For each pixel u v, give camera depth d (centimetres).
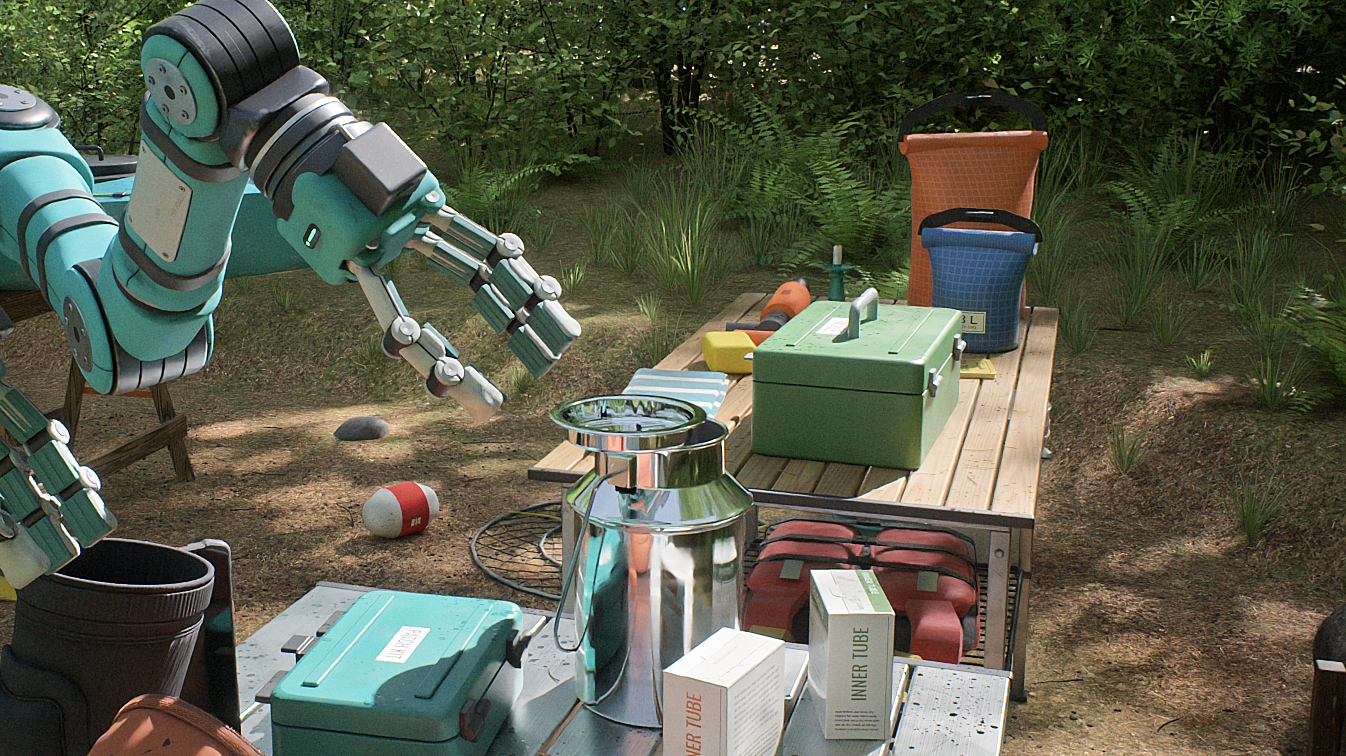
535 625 129.1
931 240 239.5
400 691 101.0
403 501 365.6
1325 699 238.9
